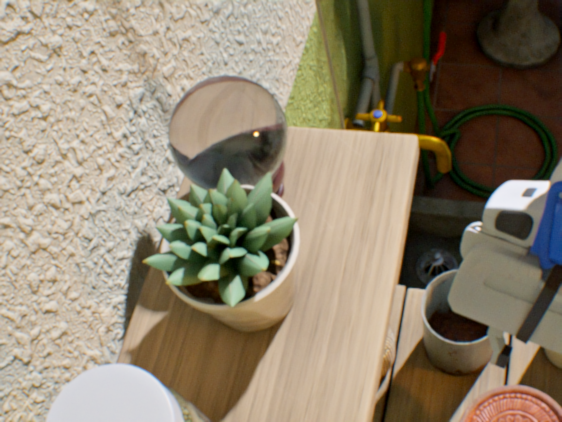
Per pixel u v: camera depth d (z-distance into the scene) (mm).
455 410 753
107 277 445
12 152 341
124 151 452
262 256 377
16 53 335
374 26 1283
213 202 385
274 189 474
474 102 2078
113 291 454
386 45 1435
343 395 397
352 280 439
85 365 426
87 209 415
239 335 433
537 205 517
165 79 498
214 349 431
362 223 461
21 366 362
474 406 660
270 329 431
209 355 429
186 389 419
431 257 1700
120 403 293
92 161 416
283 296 402
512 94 2066
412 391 776
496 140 1983
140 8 451
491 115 2037
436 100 2111
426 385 777
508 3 2027
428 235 1793
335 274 443
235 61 626
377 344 411
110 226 444
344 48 1053
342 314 427
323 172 490
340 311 428
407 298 843
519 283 560
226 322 413
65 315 401
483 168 1939
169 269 393
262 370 416
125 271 468
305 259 454
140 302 460
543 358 764
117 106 438
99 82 414
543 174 1879
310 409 397
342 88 1064
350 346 414
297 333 426
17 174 347
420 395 772
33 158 359
